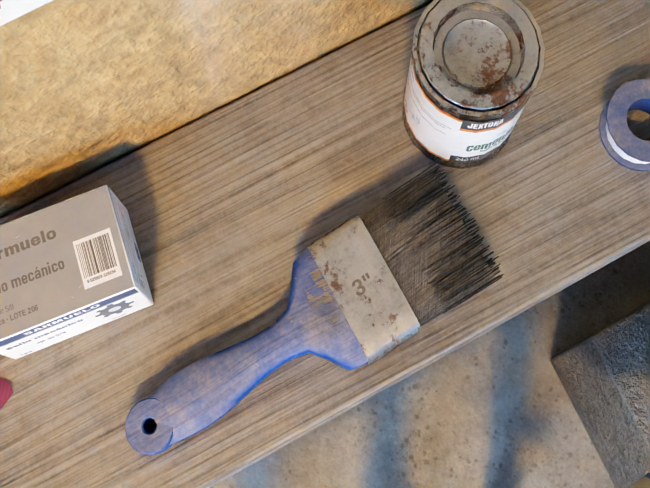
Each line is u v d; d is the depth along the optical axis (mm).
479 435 1344
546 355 1378
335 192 484
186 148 492
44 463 444
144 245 476
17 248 429
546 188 484
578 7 515
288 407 452
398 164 488
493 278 453
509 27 434
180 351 460
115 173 488
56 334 445
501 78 426
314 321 445
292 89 501
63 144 449
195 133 494
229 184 486
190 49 429
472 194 483
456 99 417
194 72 452
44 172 466
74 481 442
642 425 1113
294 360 458
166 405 438
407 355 459
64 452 446
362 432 1346
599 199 482
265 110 498
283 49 480
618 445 1219
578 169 487
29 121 413
